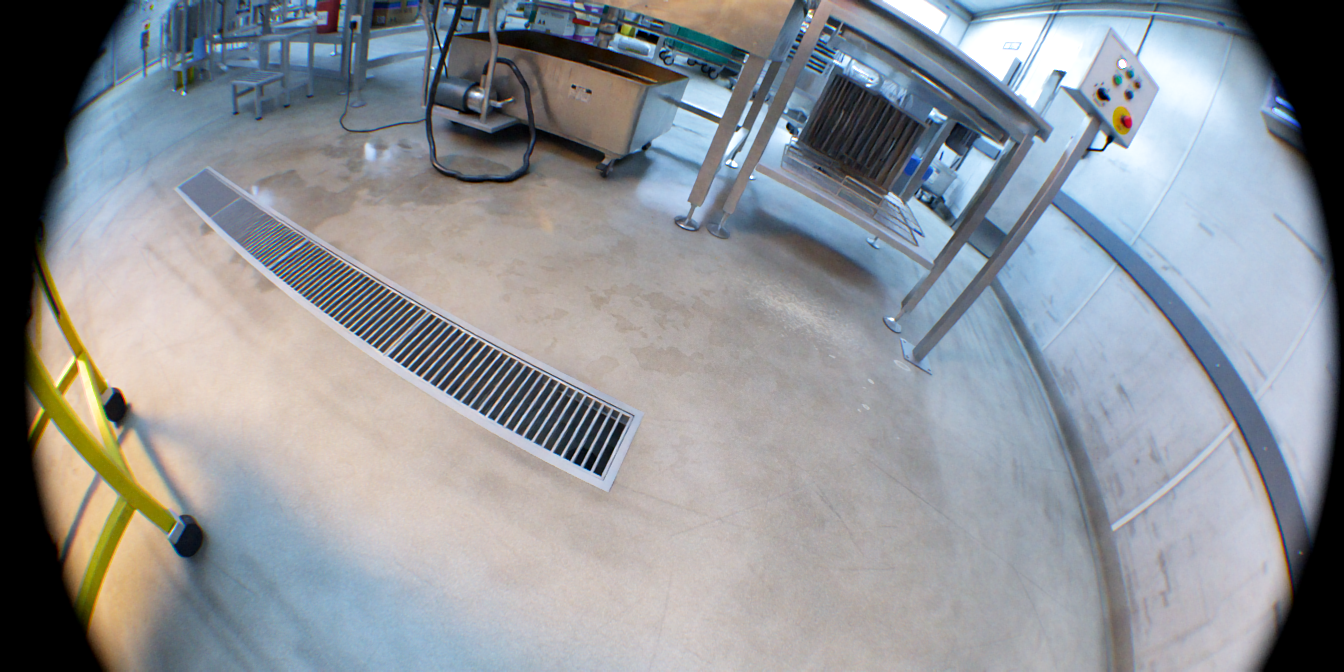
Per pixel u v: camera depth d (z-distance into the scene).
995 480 1.102
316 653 0.328
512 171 1.300
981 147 3.239
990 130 0.945
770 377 1.038
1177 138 0.871
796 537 0.755
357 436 0.573
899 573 0.763
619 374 0.879
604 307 0.999
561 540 0.610
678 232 1.363
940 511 0.928
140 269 0.435
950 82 0.892
